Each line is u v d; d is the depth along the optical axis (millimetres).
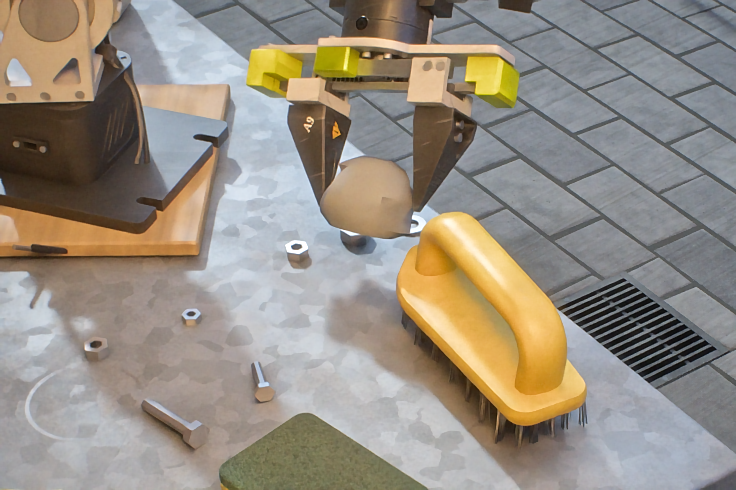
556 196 2498
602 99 2727
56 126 1021
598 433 899
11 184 1049
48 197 1037
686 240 2415
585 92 2746
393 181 963
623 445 891
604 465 879
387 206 962
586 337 964
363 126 2651
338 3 991
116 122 1059
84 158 1037
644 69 2807
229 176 1094
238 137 1132
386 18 961
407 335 964
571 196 2499
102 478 867
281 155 1114
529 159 2582
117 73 1048
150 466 875
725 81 2778
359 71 975
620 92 2746
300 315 977
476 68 951
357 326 970
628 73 2798
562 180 2534
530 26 2922
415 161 966
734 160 2585
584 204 2482
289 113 999
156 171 1061
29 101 1016
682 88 2758
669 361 2205
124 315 976
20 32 985
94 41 1004
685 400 2134
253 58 999
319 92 982
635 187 2520
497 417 880
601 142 2620
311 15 2948
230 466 829
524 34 2899
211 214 1059
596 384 931
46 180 1052
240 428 899
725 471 877
